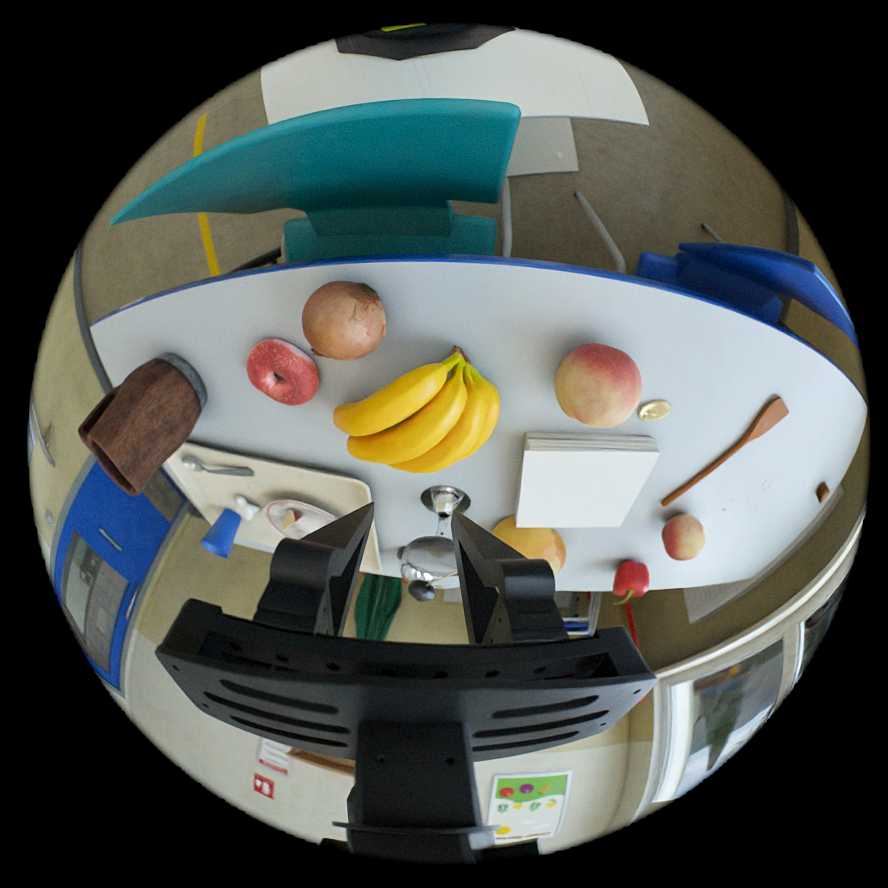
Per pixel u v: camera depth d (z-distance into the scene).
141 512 1.789
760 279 0.312
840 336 0.377
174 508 2.166
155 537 1.922
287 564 0.092
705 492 0.422
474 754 0.077
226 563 2.084
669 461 0.386
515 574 0.103
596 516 0.440
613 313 0.266
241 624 0.073
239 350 0.339
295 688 0.055
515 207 0.766
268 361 0.316
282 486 0.530
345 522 0.137
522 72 0.174
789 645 0.497
